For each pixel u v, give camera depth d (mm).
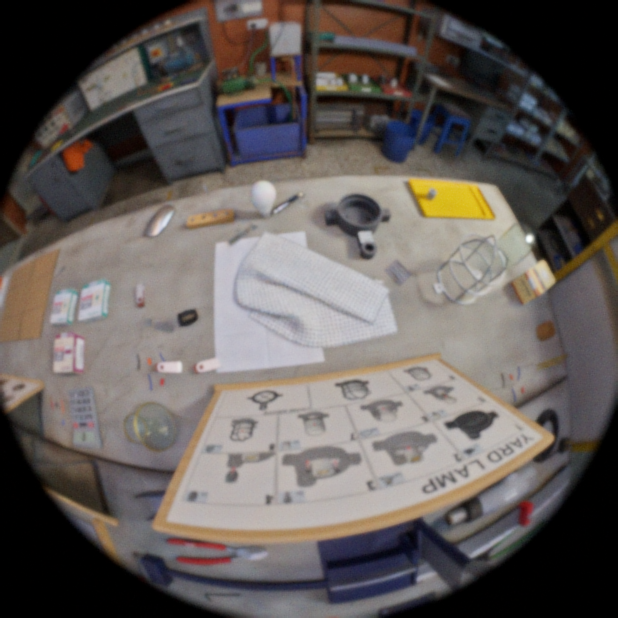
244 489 213
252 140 1627
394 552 311
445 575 166
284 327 508
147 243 585
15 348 449
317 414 355
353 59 1418
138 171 1859
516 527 279
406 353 496
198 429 326
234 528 160
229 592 273
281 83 1369
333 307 525
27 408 384
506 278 567
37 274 547
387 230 603
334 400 389
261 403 400
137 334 498
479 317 525
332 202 631
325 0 844
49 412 399
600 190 756
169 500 184
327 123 1770
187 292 536
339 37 1003
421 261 574
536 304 541
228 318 516
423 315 525
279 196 637
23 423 359
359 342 504
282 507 189
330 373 466
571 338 575
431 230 610
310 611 254
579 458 922
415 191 639
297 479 228
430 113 1932
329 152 1889
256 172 1786
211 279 548
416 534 290
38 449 341
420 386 387
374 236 595
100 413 423
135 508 345
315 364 487
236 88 1246
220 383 469
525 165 2011
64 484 322
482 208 642
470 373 478
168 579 250
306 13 965
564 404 430
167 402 449
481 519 342
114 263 564
